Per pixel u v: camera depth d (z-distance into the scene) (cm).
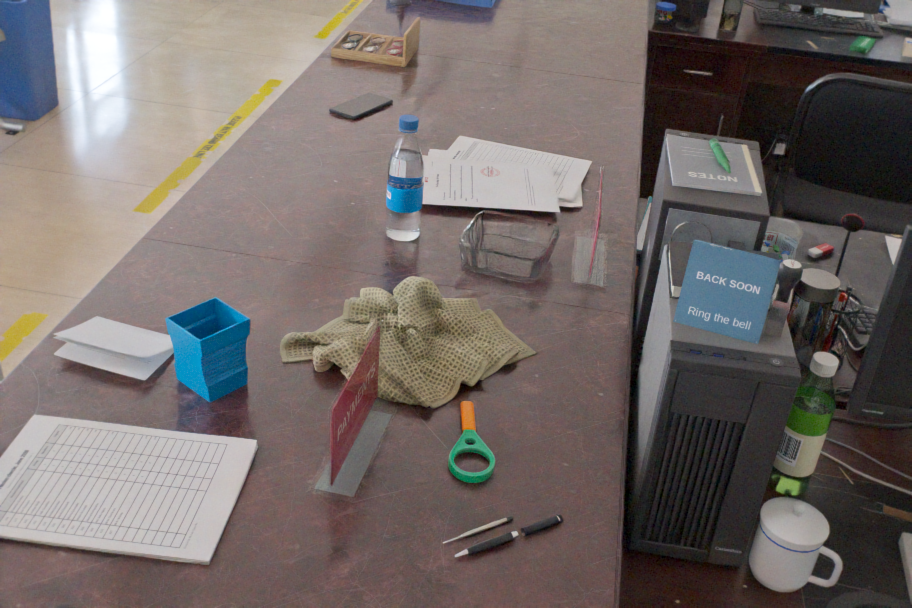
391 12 300.3
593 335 158.9
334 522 119.5
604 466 132.2
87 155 398.8
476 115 235.1
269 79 487.8
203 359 132.9
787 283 120.0
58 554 111.9
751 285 119.5
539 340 156.4
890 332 144.6
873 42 350.0
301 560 114.0
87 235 345.1
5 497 117.6
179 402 136.2
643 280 164.1
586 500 126.3
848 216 174.7
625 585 129.5
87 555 112.1
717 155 161.5
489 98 245.4
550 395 144.4
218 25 552.2
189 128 429.8
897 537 141.4
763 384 117.4
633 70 272.7
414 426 135.9
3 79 413.1
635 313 171.5
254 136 214.1
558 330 159.3
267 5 591.8
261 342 149.7
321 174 200.9
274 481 124.6
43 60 419.4
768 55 345.1
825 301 162.6
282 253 172.8
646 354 144.6
